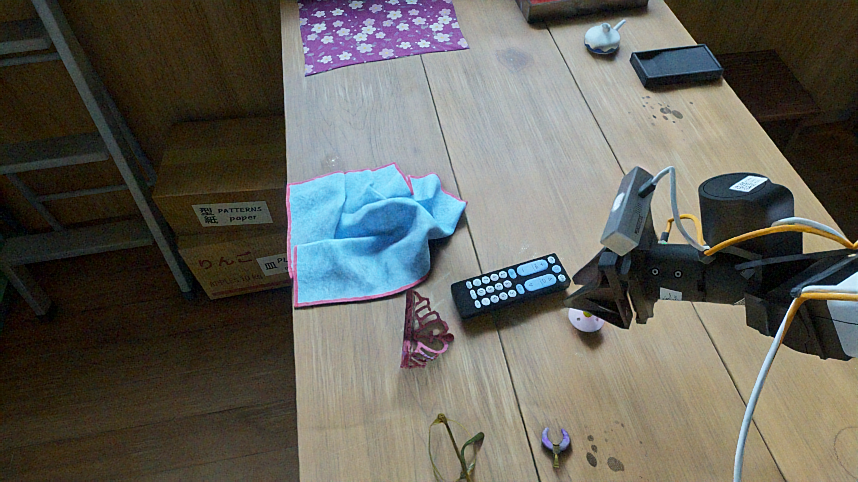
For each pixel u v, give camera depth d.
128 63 1.287
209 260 1.421
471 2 1.116
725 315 0.695
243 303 1.553
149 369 1.443
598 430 0.615
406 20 1.083
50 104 1.335
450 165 0.856
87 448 1.328
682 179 0.828
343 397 0.644
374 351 0.677
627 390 0.641
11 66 1.243
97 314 1.542
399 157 0.867
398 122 0.914
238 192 1.279
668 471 0.589
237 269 1.473
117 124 1.240
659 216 0.788
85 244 1.368
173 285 1.592
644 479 0.585
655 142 0.874
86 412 1.380
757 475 0.585
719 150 0.861
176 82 1.348
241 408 1.377
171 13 1.213
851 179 1.770
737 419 0.619
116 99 1.356
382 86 0.969
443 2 1.116
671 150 0.864
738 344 0.672
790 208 0.463
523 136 0.889
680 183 0.824
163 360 1.457
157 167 1.547
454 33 1.054
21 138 1.395
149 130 1.445
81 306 1.558
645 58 0.986
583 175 0.837
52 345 1.489
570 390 0.643
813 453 0.596
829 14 1.542
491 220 0.791
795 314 0.438
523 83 0.965
